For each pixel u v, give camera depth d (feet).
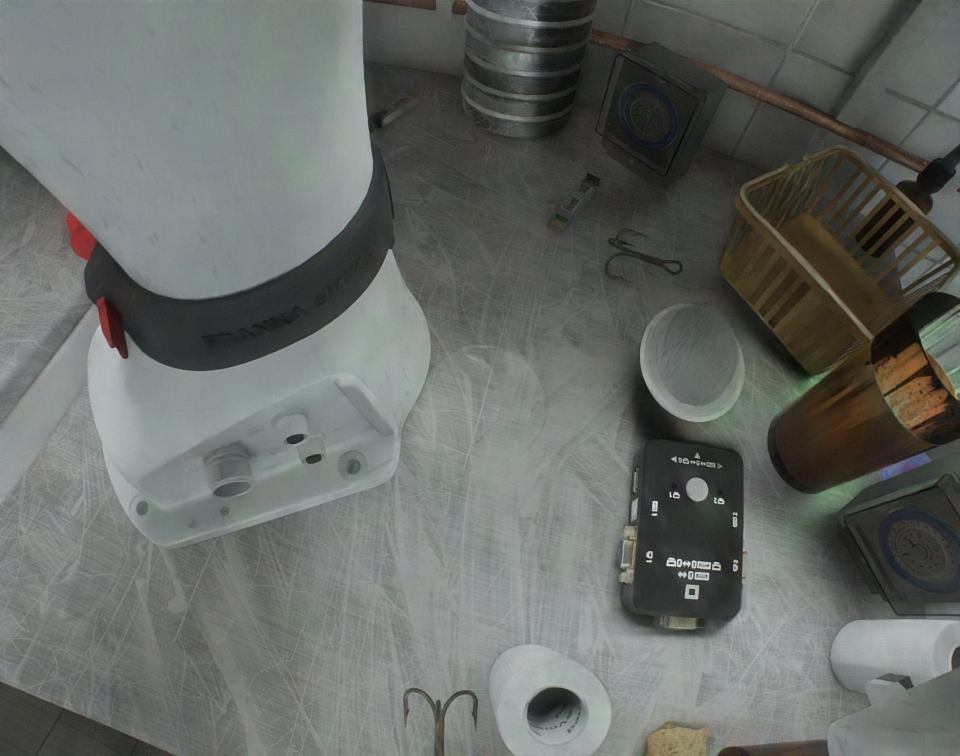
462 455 0.913
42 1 0.205
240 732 0.651
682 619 0.773
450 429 0.932
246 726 0.657
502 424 0.948
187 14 0.235
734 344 0.938
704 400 0.871
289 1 0.273
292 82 0.333
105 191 0.322
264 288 0.490
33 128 0.269
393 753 0.675
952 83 1.116
